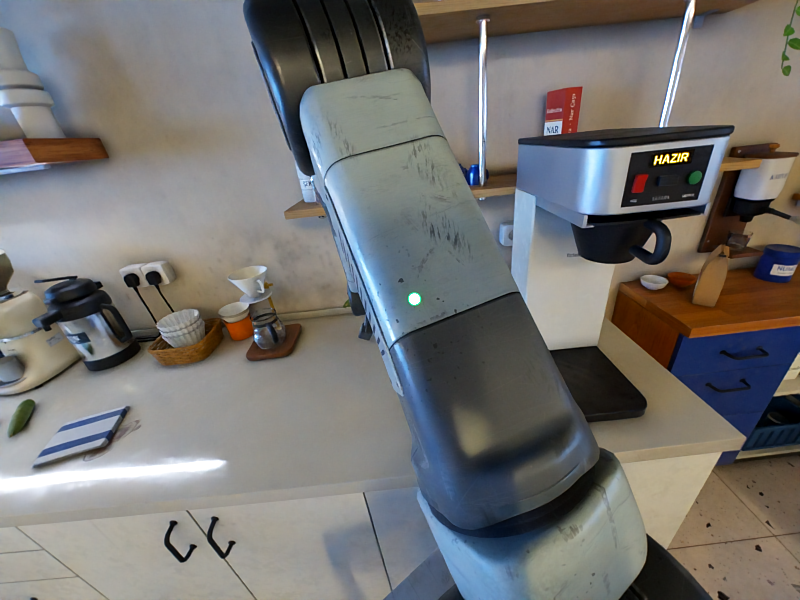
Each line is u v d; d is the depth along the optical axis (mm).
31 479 723
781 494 1313
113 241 1115
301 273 1206
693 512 1291
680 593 141
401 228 150
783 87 990
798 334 1030
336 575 872
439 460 130
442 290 145
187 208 1076
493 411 134
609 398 724
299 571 852
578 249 637
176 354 1055
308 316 1282
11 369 1008
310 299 1260
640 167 461
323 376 950
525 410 136
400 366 140
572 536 121
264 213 1096
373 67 170
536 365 142
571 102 882
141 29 852
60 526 709
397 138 162
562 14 769
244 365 1040
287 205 1088
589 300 819
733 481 1380
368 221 149
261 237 1135
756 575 1095
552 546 118
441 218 154
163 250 1139
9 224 1070
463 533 132
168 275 1149
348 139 157
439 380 135
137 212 1074
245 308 1208
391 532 781
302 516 731
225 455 732
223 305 1254
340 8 162
